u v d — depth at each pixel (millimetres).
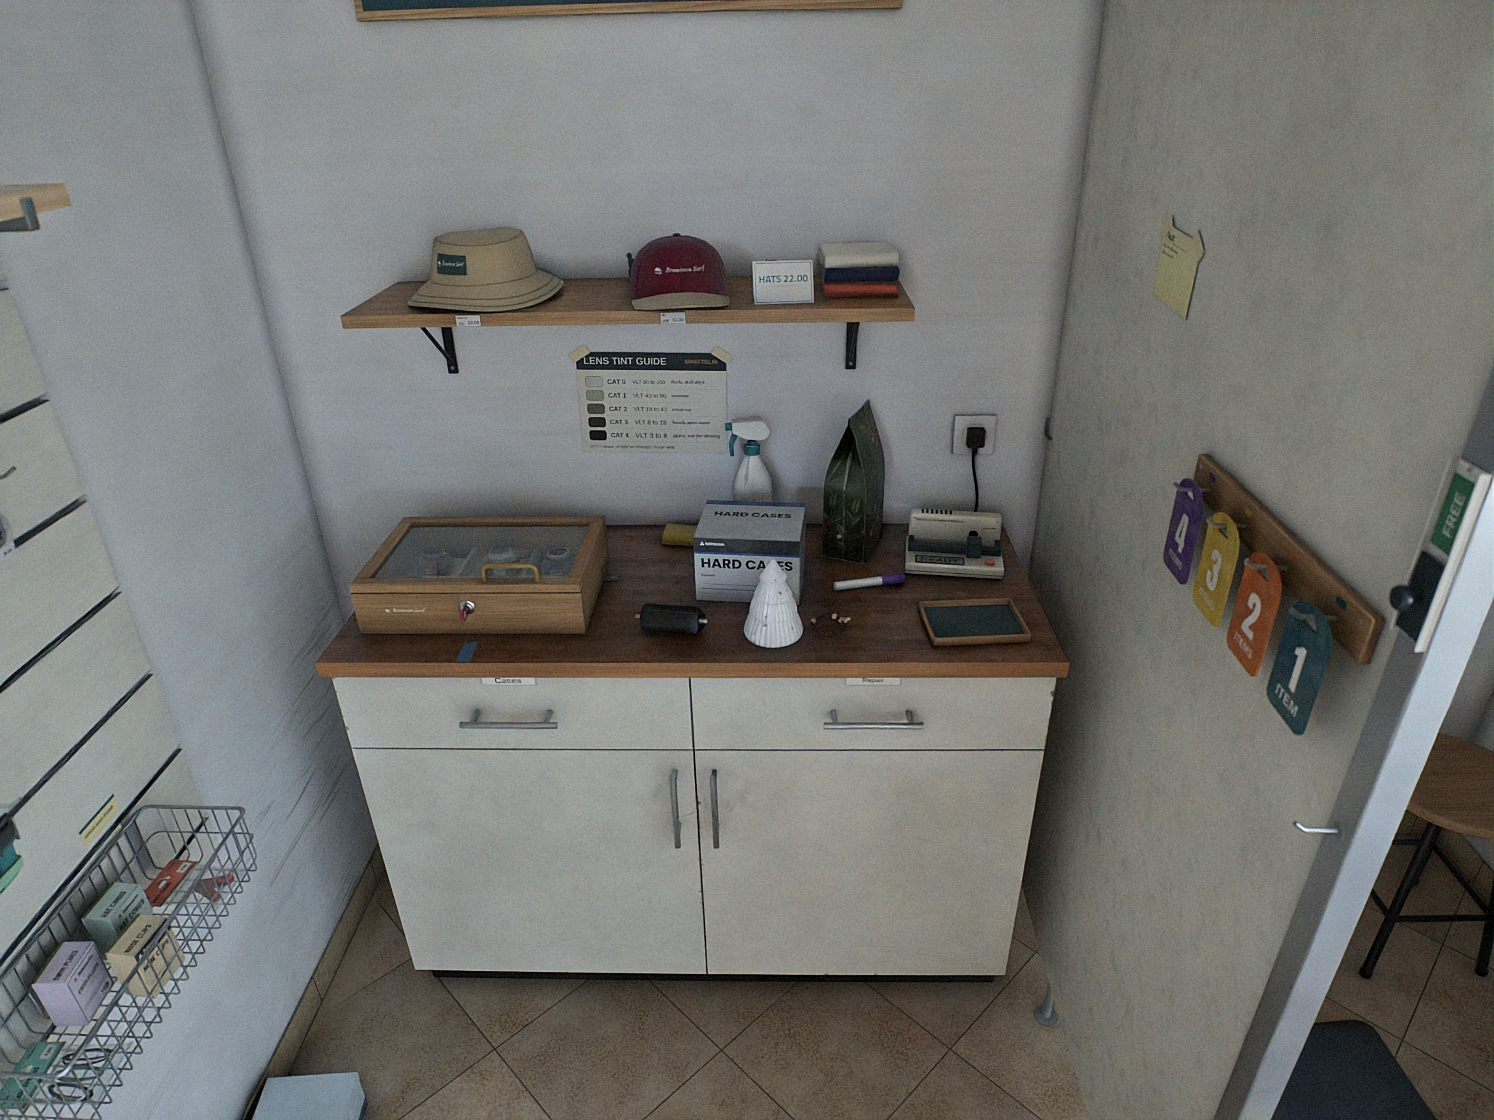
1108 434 1540
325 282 1777
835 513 1802
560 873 1802
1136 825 1421
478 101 1624
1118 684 1499
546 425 1905
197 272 1587
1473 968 2008
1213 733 1168
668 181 1680
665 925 1864
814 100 1613
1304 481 961
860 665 1534
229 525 1685
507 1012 1969
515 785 1699
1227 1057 1123
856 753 1646
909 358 1824
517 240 1573
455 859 1791
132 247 1421
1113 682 1521
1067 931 1761
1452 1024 1891
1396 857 2299
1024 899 2214
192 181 1570
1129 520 1450
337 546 2048
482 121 1639
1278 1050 1012
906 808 1704
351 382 1871
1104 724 1564
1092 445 1619
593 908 1846
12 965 1151
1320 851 916
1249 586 1008
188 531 1564
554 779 1690
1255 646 995
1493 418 688
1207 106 1169
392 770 1689
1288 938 973
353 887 2171
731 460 1933
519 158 1667
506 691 1600
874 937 1868
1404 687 791
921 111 1617
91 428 1336
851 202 1691
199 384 1595
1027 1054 1865
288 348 1840
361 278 1773
